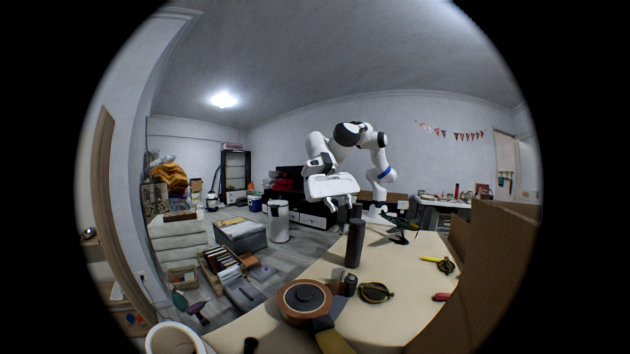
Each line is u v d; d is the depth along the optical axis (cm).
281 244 184.9
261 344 11.9
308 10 48.6
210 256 95.5
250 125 386.3
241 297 67.6
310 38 89.8
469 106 89.9
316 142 47.5
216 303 67.5
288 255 157.6
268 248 171.3
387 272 31.2
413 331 10.3
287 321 17.0
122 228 24.7
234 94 197.2
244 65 125.3
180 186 155.0
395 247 44.2
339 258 41.7
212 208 307.7
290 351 11.3
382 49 88.5
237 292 71.4
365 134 57.4
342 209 265.9
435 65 72.7
